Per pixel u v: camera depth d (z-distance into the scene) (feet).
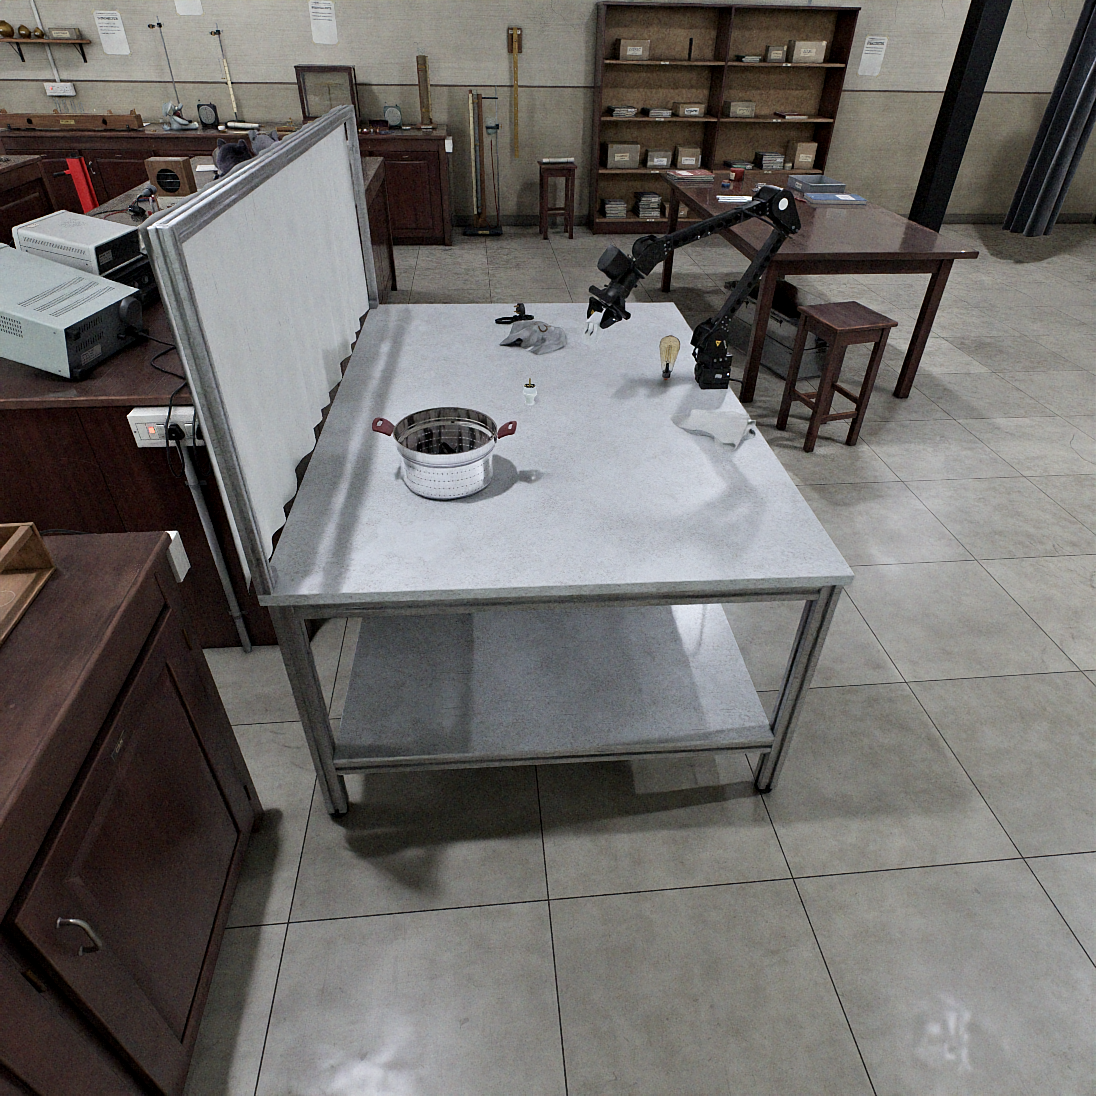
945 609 8.437
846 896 5.636
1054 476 10.996
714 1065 4.707
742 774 6.535
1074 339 15.891
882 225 12.863
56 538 4.332
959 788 6.454
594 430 6.510
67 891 3.254
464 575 4.785
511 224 23.639
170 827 4.289
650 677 6.426
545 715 6.055
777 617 8.273
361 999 4.987
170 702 4.364
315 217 6.567
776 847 5.961
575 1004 4.984
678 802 6.289
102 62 20.095
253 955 5.208
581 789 6.378
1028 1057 4.774
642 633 6.887
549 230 23.269
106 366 6.437
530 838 5.989
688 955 5.259
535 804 6.249
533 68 21.163
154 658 4.193
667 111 21.235
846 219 13.211
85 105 20.640
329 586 4.669
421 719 5.998
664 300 17.622
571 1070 4.671
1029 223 20.250
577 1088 4.593
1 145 18.876
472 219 23.432
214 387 3.754
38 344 5.946
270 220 5.202
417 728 5.921
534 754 5.803
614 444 6.301
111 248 7.084
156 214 3.518
